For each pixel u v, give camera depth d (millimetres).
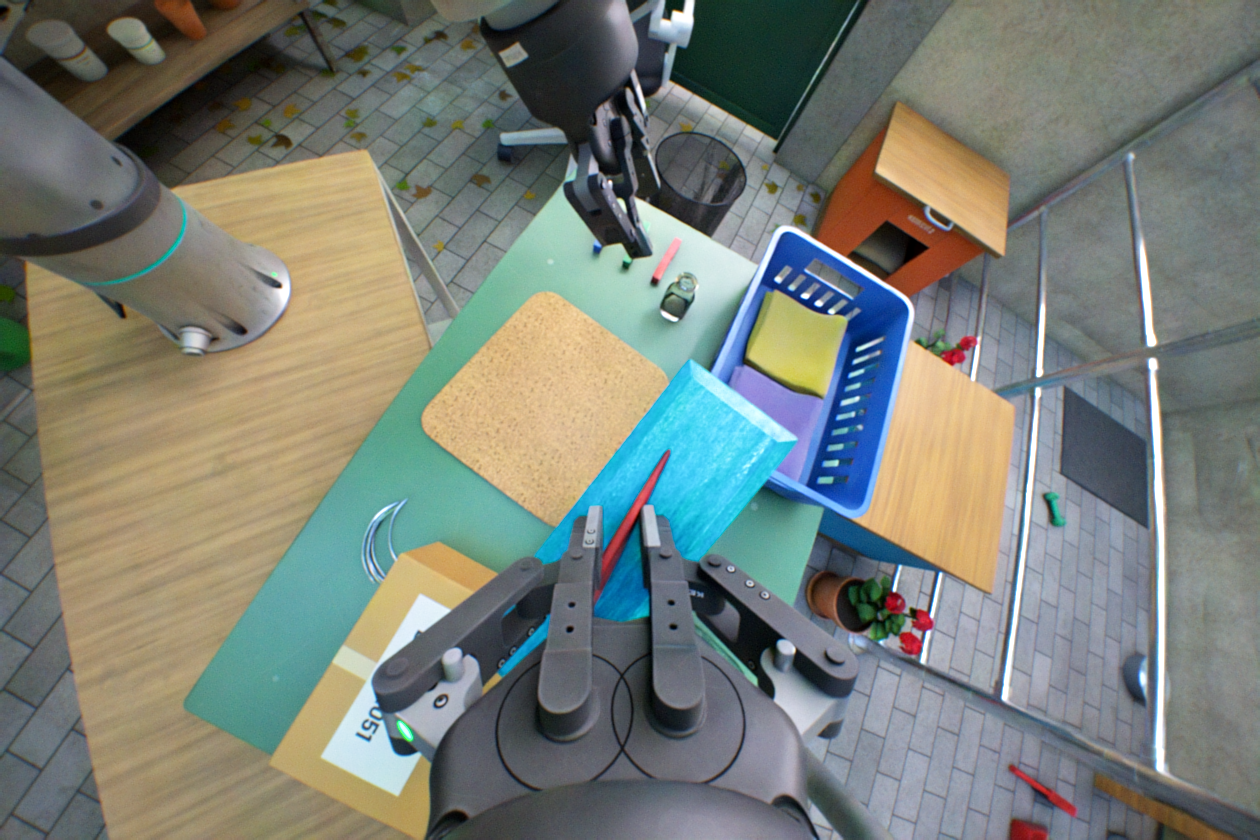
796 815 59
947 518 790
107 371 365
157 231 287
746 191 1494
